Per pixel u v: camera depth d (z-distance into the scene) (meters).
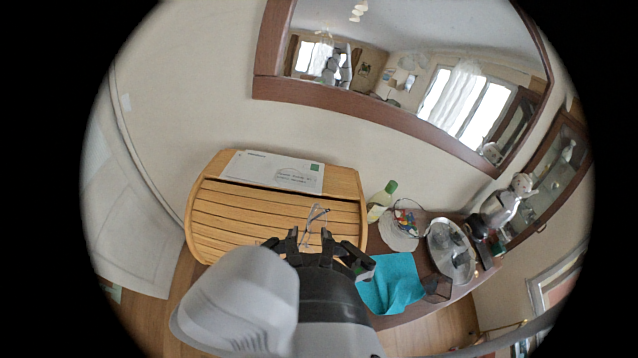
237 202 0.256
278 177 0.308
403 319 0.290
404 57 0.229
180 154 0.363
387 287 0.359
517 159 0.448
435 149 0.430
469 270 0.446
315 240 0.277
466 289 0.377
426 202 0.650
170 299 0.434
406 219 0.493
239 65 0.224
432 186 0.566
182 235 0.796
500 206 0.452
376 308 0.309
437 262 0.455
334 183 0.348
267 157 0.344
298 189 0.301
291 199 0.297
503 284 0.708
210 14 0.097
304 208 0.293
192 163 0.402
